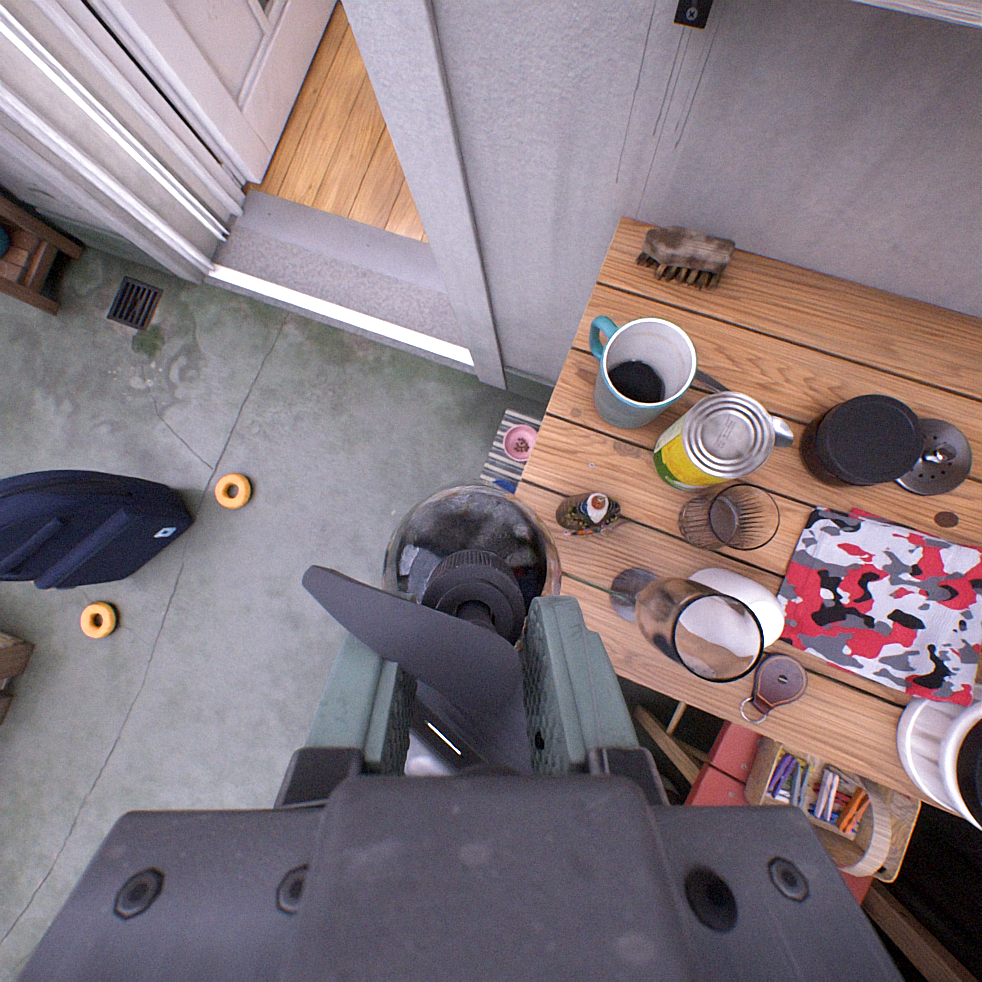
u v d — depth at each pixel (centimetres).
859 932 5.2
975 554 42.6
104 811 129.0
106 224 120.8
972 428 45.3
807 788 71.1
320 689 125.3
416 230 132.9
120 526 110.9
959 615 42.0
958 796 38.1
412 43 39.3
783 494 46.9
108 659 132.4
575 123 42.1
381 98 46.2
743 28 30.8
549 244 60.4
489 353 103.8
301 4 129.3
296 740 124.9
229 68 118.9
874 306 47.2
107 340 140.6
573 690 8.7
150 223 117.6
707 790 72.8
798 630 44.7
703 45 32.6
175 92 111.4
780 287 48.3
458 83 42.7
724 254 44.4
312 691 125.5
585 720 8.1
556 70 38.1
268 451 132.3
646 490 48.2
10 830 131.4
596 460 49.0
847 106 32.9
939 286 44.4
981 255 39.8
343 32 140.5
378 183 135.3
